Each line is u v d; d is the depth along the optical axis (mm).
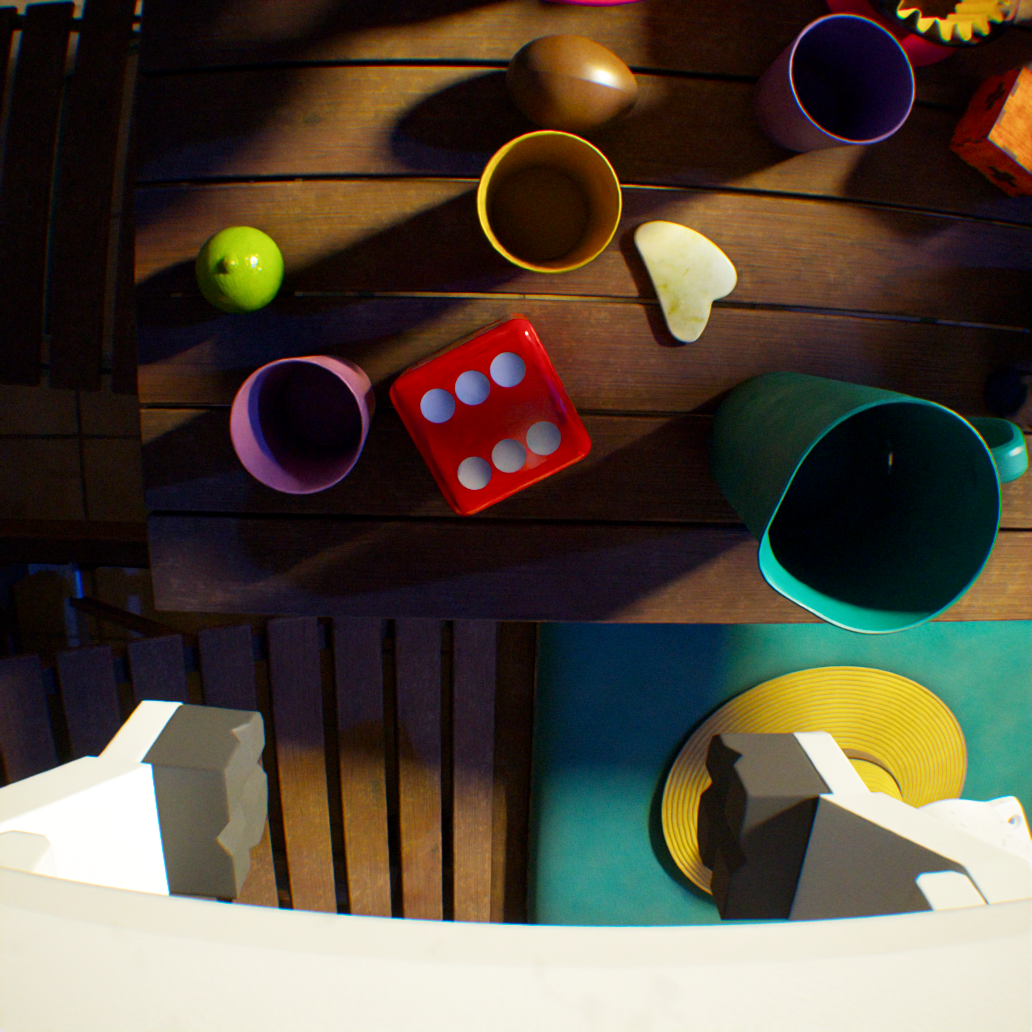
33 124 769
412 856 1094
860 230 562
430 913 1133
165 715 101
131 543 1049
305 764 985
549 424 503
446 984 52
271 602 620
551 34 527
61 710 1441
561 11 523
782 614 631
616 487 604
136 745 93
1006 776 1115
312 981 51
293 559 612
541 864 1135
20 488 1338
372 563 614
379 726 1024
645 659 1048
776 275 569
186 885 95
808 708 1055
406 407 498
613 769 1088
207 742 96
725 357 583
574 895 1138
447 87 534
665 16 524
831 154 549
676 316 569
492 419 500
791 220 560
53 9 738
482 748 1109
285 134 539
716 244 564
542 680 1072
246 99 532
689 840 1100
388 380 582
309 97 533
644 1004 51
